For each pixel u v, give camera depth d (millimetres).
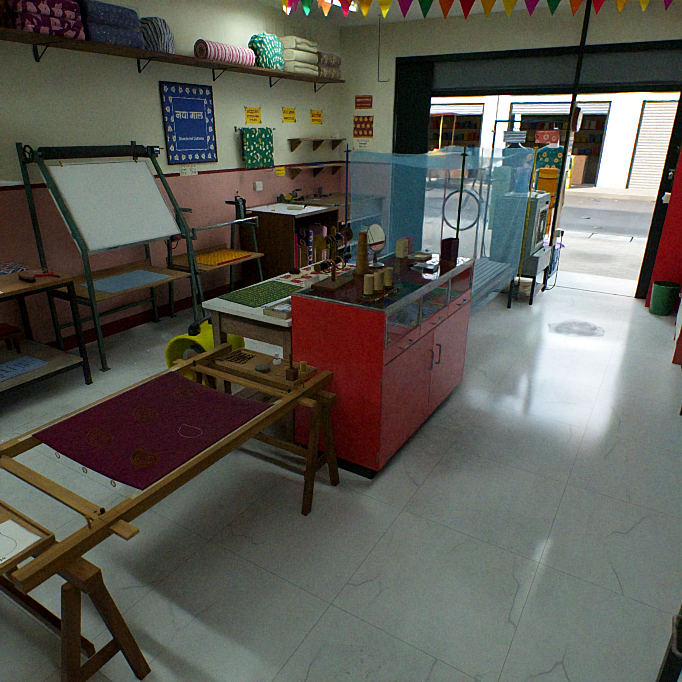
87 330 4228
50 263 3860
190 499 2477
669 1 4229
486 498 2505
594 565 2124
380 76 6209
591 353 4161
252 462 2756
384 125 6372
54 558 1333
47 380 3624
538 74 5448
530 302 5295
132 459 1742
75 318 3389
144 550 2175
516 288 5478
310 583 2025
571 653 1764
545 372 3824
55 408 3264
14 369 3304
